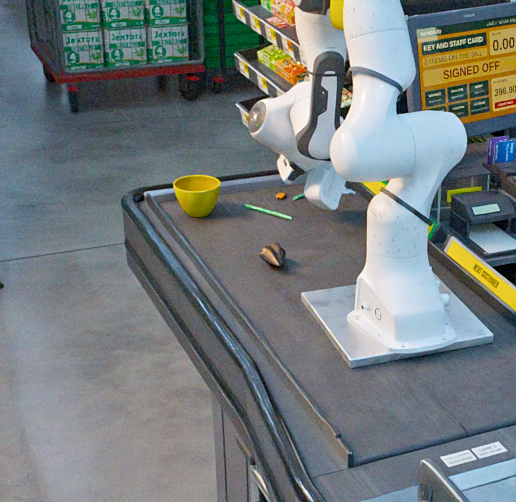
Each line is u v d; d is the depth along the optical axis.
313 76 2.286
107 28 5.650
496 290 2.333
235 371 2.080
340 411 1.947
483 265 2.385
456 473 1.812
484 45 2.704
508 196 2.654
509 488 1.786
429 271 2.169
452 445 1.880
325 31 2.247
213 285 2.300
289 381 1.988
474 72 2.703
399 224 2.092
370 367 2.081
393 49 2.024
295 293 2.318
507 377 2.080
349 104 2.979
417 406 1.976
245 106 3.470
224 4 5.987
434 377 2.064
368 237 2.139
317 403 1.964
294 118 2.414
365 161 1.997
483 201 2.577
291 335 2.166
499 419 1.956
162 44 5.818
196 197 2.574
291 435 1.876
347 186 2.667
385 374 2.062
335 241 2.551
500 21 2.720
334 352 2.120
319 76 2.278
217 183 2.637
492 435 1.913
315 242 2.540
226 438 2.342
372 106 2.013
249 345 2.124
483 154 2.885
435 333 2.132
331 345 2.142
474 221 2.546
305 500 1.697
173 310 2.391
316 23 2.234
